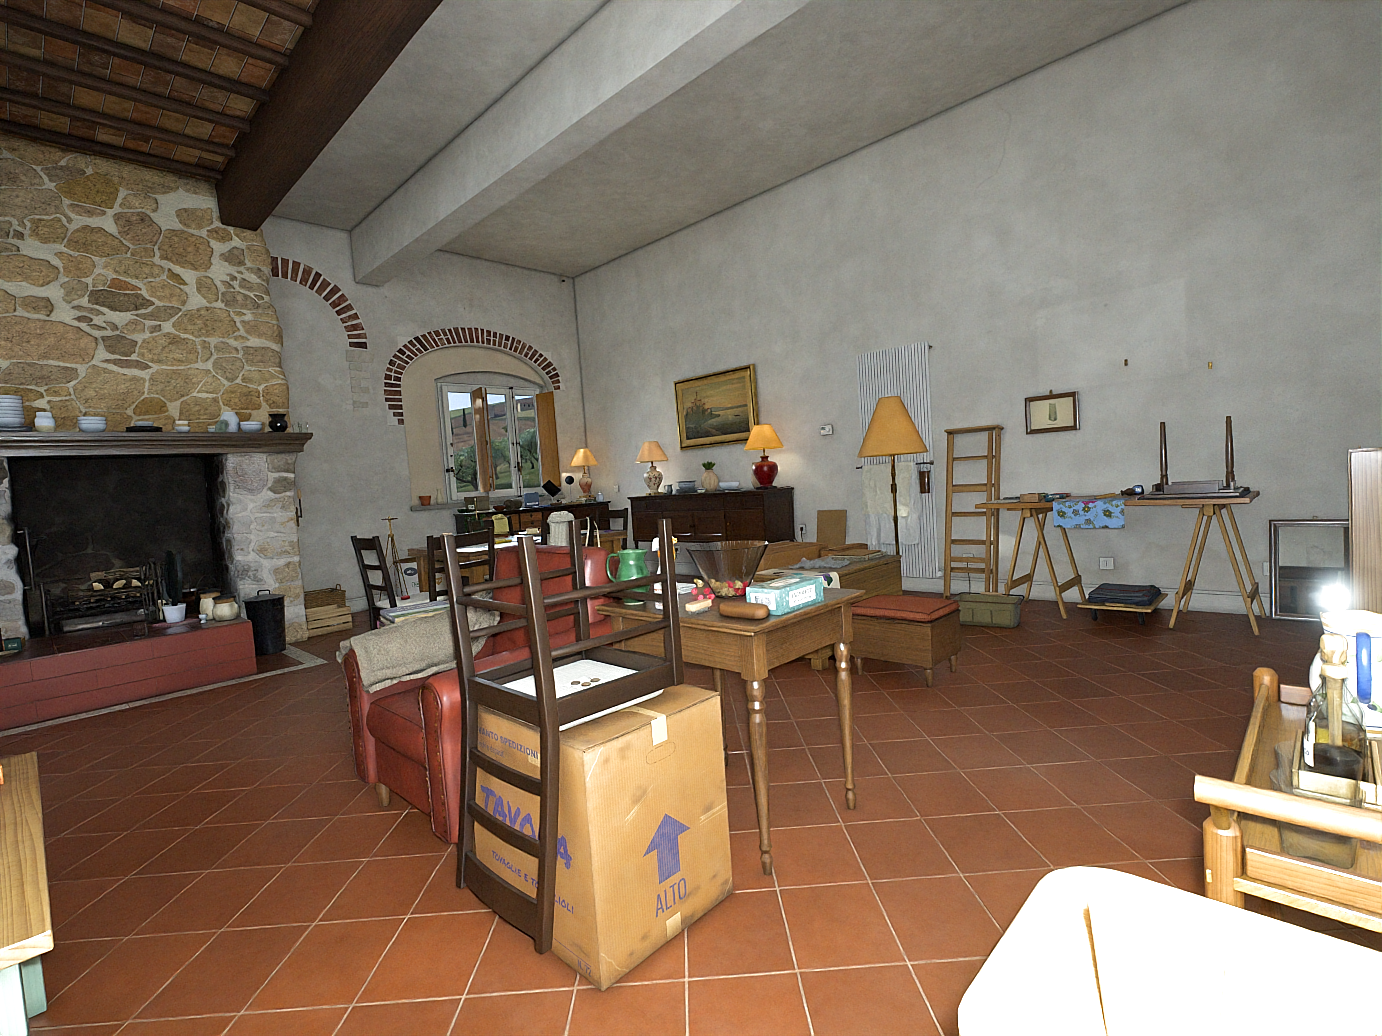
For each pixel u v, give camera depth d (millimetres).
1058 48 4583
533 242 7474
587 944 1479
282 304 6373
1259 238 4059
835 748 2646
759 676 1792
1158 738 2529
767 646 1832
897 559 4344
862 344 5977
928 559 5633
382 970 1573
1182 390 4389
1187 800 2074
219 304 5415
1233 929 472
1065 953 470
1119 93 4486
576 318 8856
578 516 8162
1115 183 4546
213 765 2930
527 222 6907
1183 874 1718
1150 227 4432
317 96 3926
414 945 1653
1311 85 3844
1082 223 4703
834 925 1618
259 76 4272
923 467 5587
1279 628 3883
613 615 2136
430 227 5596
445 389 7720
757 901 1730
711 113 5092
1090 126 4618
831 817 2124
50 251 4743
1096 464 4774
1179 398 4404
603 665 1901
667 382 7763
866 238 5860
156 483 5403
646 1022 1367
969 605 4465
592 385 8750
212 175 5368
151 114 4592
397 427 7143
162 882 2020
